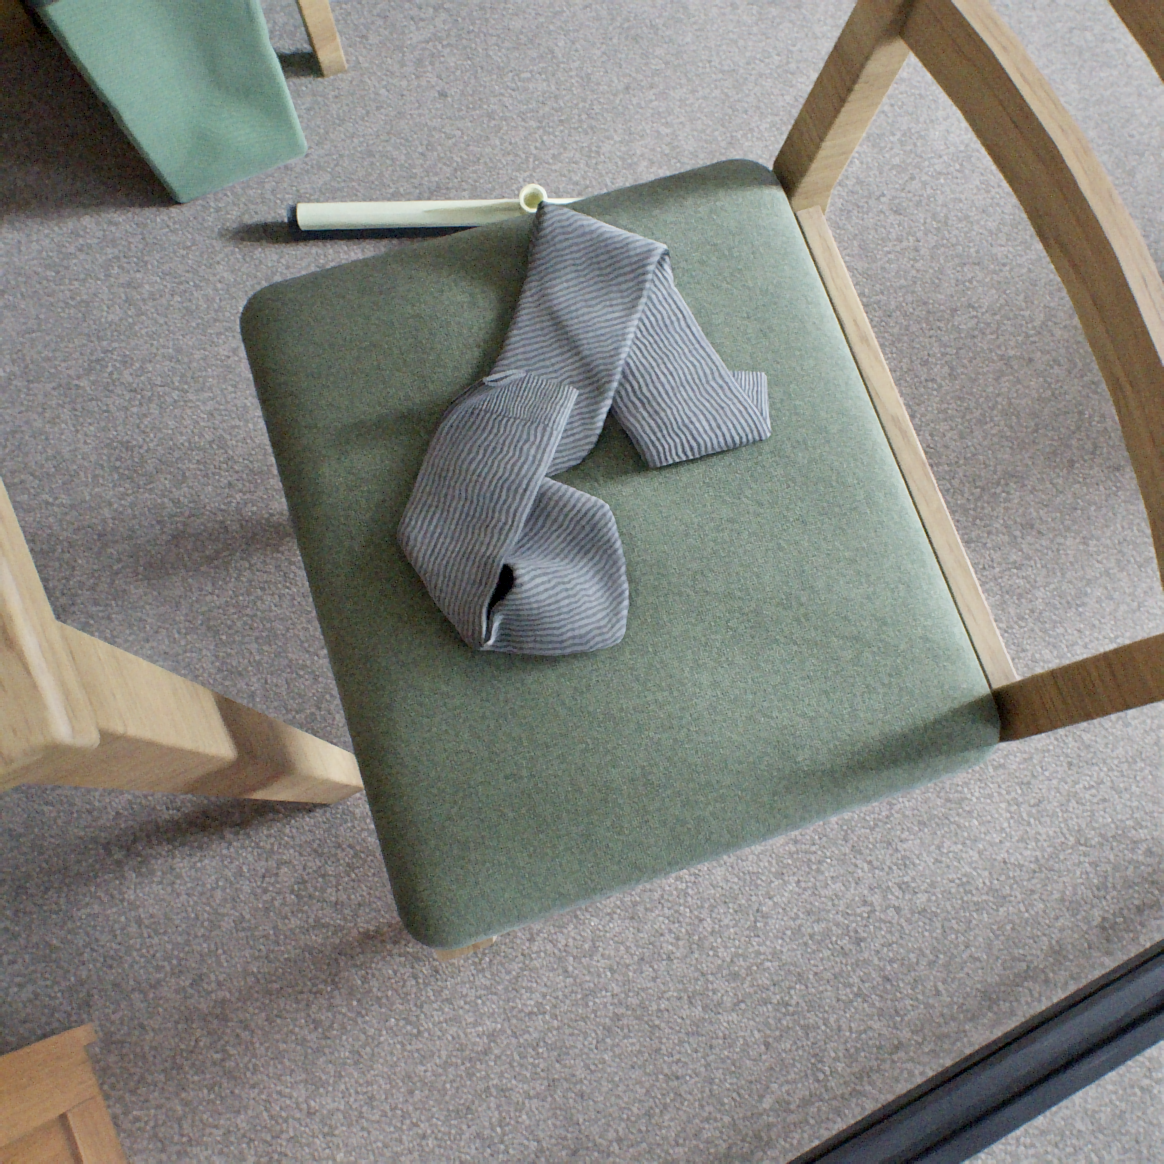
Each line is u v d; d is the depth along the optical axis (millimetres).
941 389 1152
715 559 613
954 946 1013
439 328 642
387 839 578
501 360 632
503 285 651
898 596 614
